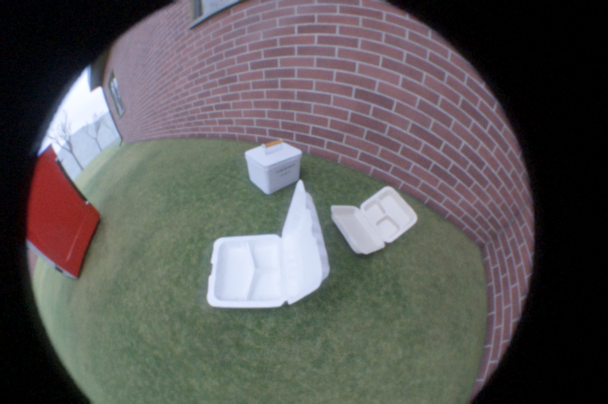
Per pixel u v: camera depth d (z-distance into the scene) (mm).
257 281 448
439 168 444
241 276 457
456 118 210
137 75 585
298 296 291
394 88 325
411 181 611
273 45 367
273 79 554
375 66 288
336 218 466
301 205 370
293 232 461
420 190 605
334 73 412
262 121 824
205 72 591
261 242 501
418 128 394
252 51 419
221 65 530
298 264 418
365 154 677
